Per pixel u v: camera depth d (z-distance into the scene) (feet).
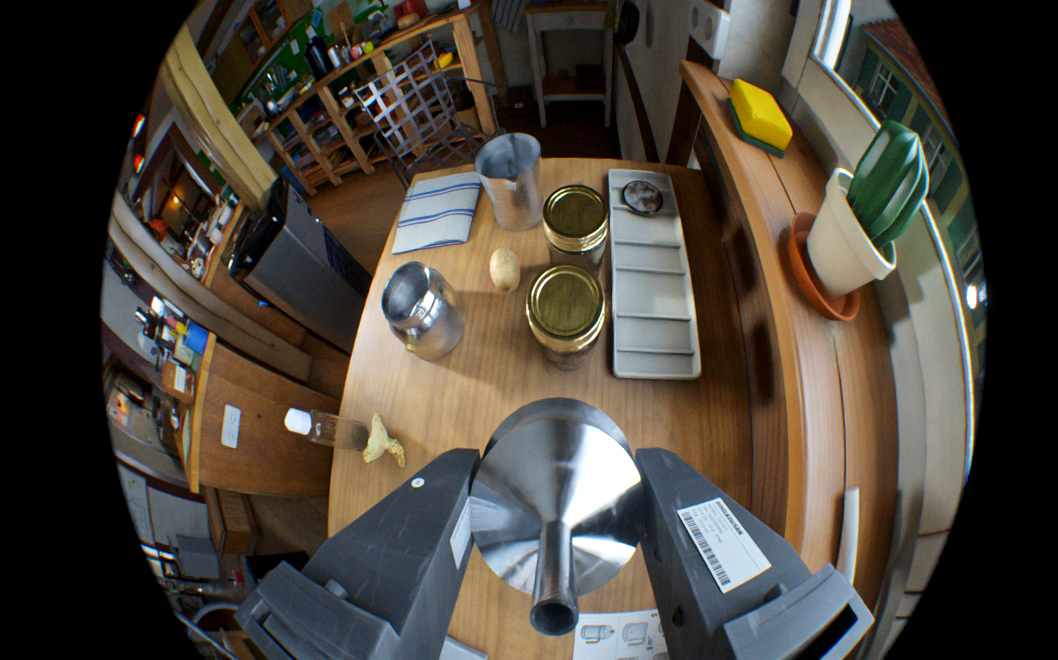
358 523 0.188
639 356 1.034
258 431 2.340
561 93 5.442
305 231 2.091
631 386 1.008
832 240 0.390
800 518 0.355
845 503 0.298
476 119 5.539
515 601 0.768
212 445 1.447
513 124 6.427
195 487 0.949
